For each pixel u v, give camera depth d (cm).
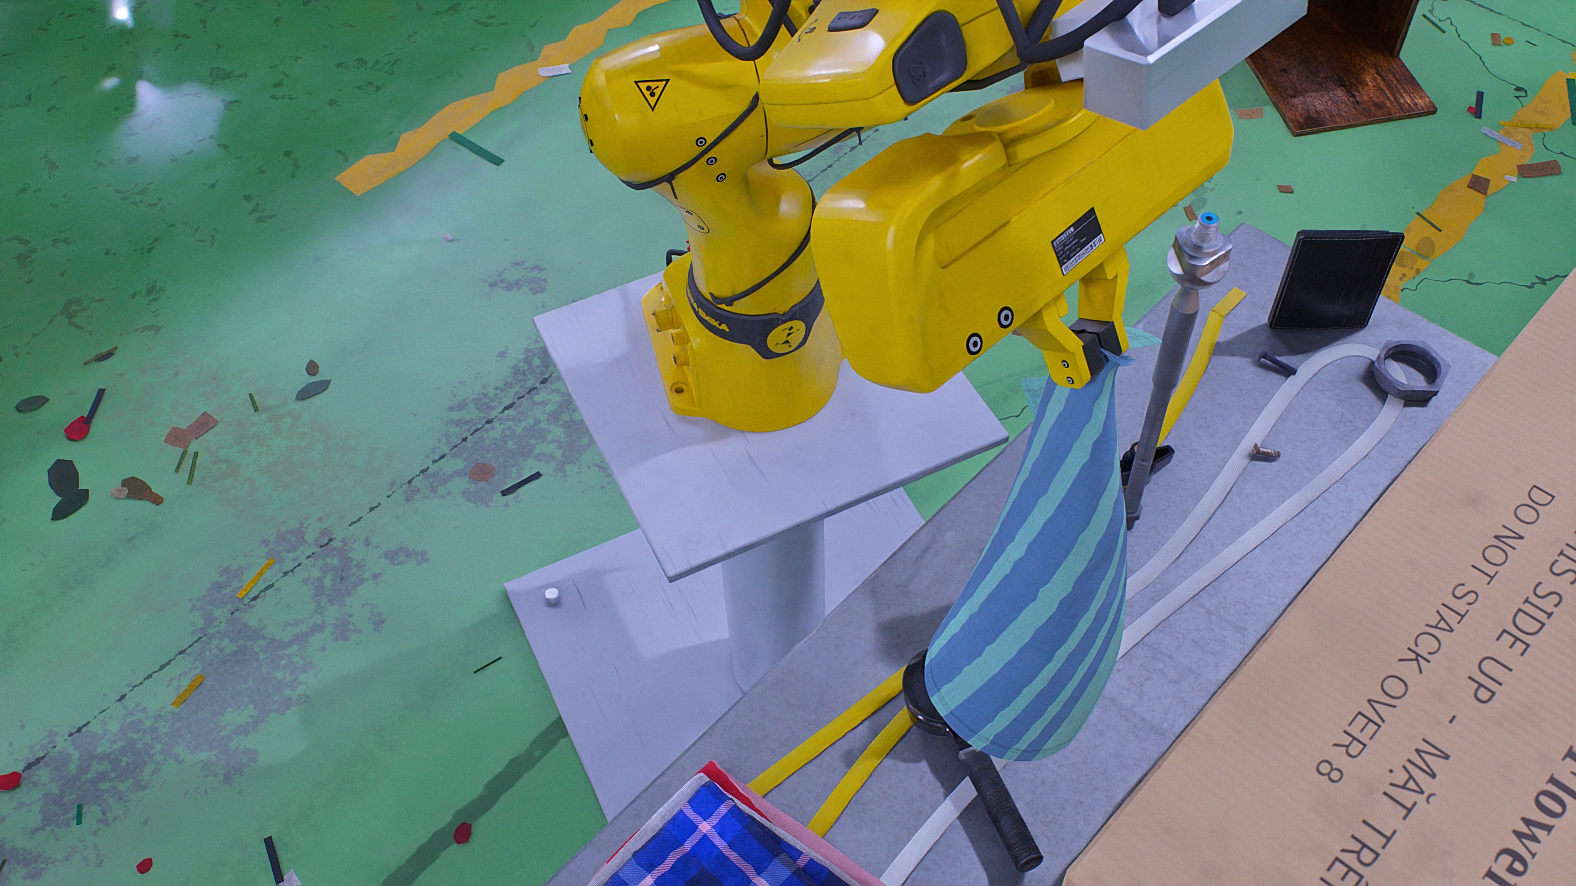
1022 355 215.2
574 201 237.3
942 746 96.5
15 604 192.4
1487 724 80.2
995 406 209.4
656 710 179.5
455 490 202.3
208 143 247.9
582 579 191.4
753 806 93.5
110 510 201.4
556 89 254.7
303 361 217.4
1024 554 67.7
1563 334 97.4
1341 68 251.8
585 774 176.0
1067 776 95.0
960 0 49.3
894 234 50.6
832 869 90.2
